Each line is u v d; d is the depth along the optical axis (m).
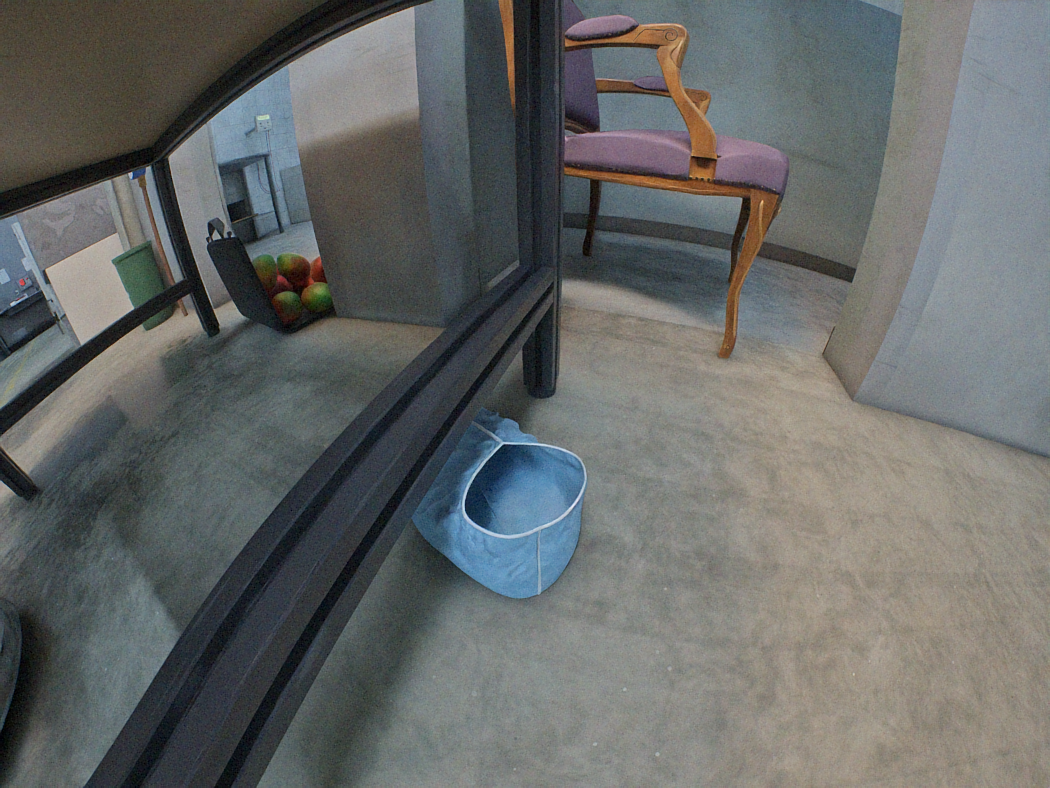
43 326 2.806
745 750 0.178
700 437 0.503
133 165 0.418
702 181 0.512
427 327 0.805
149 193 0.808
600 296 0.943
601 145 0.596
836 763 0.136
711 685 0.237
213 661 0.088
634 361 0.674
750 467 0.450
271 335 0.832
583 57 0.725
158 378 0.684
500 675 0.261
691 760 0.183
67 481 0.346
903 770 0.098
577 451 0.488
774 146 1.143
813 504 0.387
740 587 0.314
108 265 0.890
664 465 0.463
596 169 0.635
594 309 0.870
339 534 0.142
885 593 0.260
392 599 0.317
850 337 0.589
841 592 0.281
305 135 0.565
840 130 0.941
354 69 0.452
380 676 0.251
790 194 1.250
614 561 0.355
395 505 0.191
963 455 0.403
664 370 0.648
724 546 0.357
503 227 1.057
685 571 0.338
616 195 1.572
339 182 0.628
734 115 1.128
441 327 0.800
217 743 0.058
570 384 0.614
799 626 0.264
